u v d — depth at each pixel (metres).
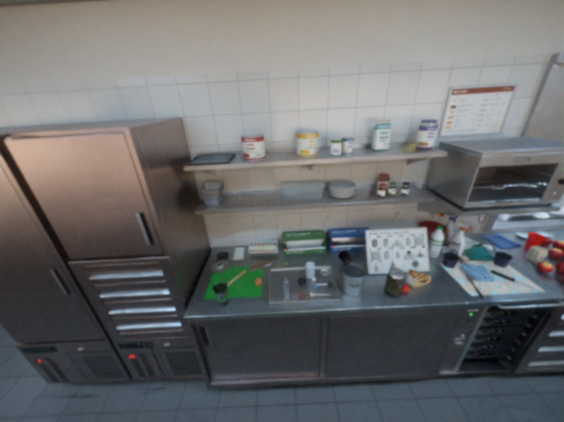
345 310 1.415
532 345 1.604
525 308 1.529
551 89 1.552
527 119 1.651
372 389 1.813
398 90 1.562
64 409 1.799
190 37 1.417
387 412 1.678
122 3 1.342
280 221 1.990
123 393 1.878
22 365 2.129
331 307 1.428
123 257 1.353
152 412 1.752
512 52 1.478
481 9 1.380
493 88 1.561
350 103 1.592
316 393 1.808
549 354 1.664
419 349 1.605
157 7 1.352
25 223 1.223
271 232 2.038
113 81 1.512
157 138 1.267
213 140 1.685
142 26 1.390
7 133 1.105
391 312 1.435
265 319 1.445
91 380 1.853
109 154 1.072
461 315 1.458
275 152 1.727
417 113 1.627
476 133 1.683
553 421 1.586
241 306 1.471
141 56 1.456
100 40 1.417
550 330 1.535
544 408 1.652
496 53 1.479
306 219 1.986
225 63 1.479
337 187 1.830
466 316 1.509
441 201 1.650
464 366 1.807
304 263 1.818
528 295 1.433
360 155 1.518
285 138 1.687
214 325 1.505
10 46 1.423
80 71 1.486
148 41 1.423
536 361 1.724
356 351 1.604
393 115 1.630
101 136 1.036
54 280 1.395
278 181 1.831
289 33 1.416
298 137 1.535
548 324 1.509
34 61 1.458
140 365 1.777
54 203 1.175
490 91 1.568
